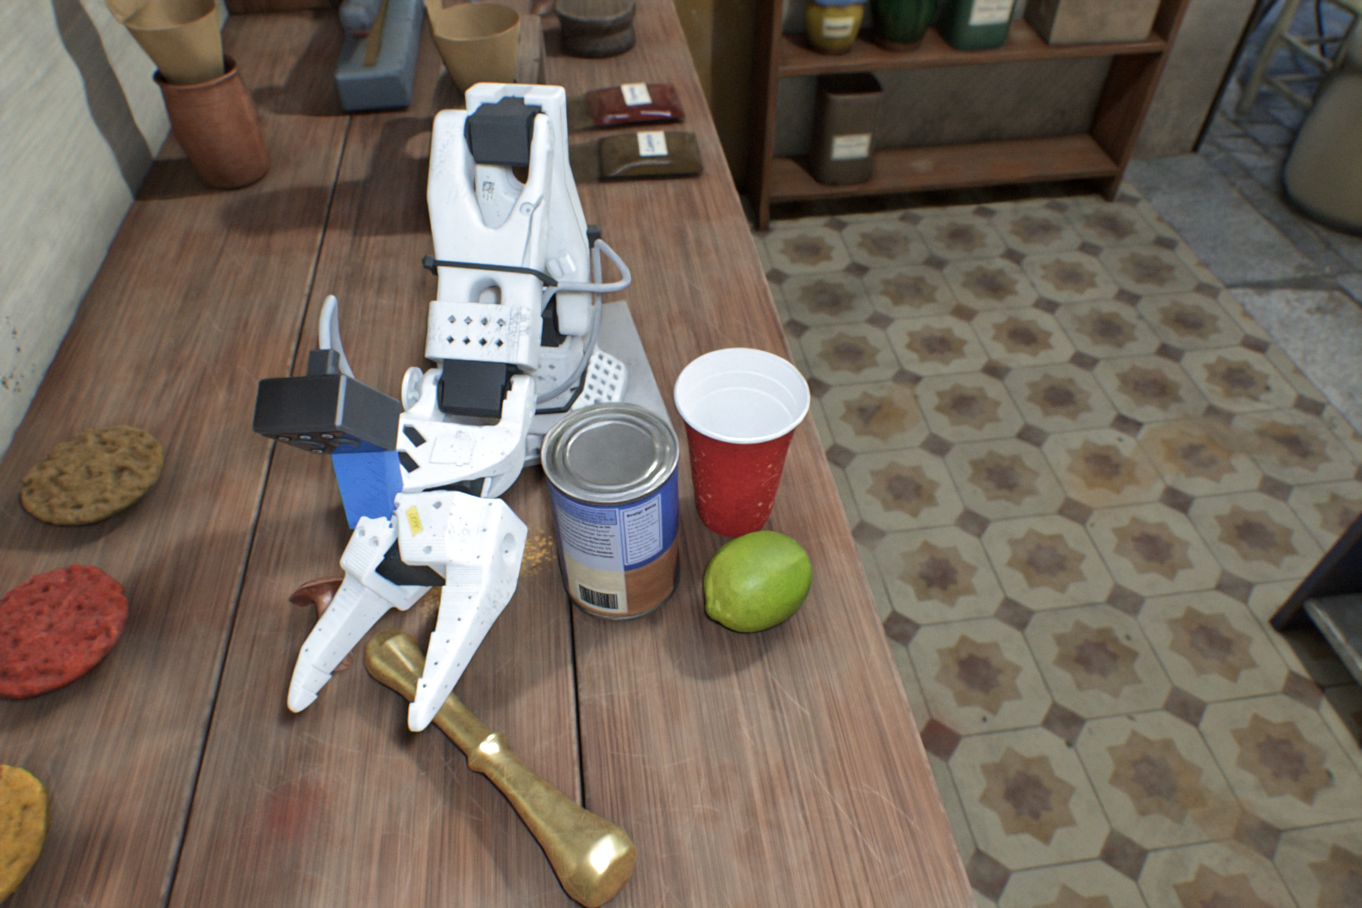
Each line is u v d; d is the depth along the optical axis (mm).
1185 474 1759
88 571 552
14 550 596
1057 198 2439
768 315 760
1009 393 1918
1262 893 1237
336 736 506
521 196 456
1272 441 1818
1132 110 2271
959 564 1616
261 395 372
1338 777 1347
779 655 540
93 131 824
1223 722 1408
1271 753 1373
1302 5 3332
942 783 1344
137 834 470
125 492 597
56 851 464
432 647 385
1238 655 1488
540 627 554
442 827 472
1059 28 2078
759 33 2101
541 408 585
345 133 981
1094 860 1268
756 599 513
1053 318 2089
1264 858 1269
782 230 2341
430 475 421
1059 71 2335
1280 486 1737
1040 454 1798
